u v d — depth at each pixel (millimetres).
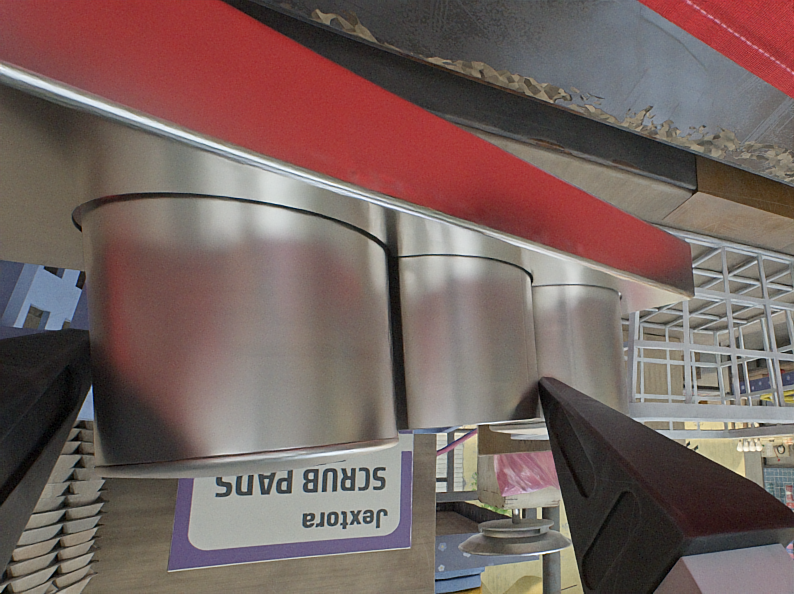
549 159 200
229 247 65
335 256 74
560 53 147
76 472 316
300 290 70
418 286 94
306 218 71
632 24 138
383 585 445
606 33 141
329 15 134
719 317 430
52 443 65
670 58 150
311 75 64
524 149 193
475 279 97
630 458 84
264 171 59
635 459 84
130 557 372
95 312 66
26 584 276
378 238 85
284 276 68
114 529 370
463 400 94
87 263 67
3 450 57
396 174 72
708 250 293
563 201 104
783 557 77
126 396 63
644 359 441
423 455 477
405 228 80
